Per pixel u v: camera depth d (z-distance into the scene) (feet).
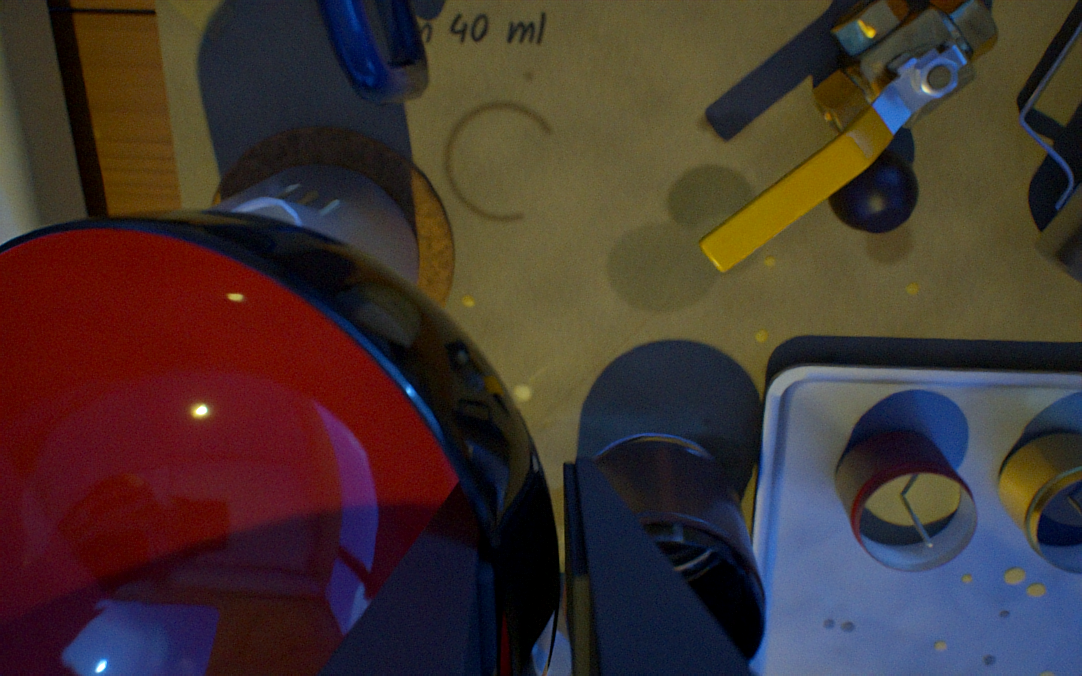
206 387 0.576
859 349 1.376
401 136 1.317
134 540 0.589
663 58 1.248
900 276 1.330
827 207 1.303
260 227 0.408
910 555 1.381
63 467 0.560
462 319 1.412
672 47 1.242
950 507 1.379
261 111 1.322
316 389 0.573
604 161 1.305
